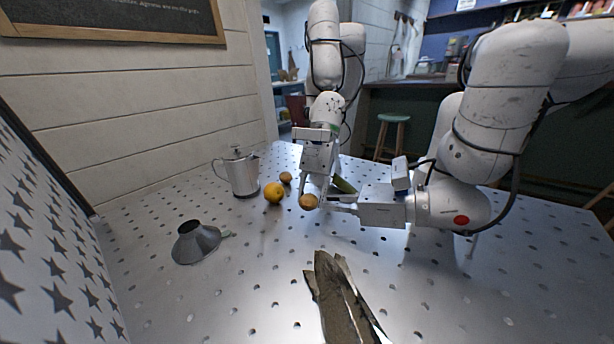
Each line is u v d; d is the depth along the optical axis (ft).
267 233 1.565
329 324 0.905
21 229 0.731
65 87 1.868
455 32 9.494
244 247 1.455
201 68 2.715
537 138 5.034
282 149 3.205
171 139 2.679
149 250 1.492
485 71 0.751
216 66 2.868
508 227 1.452
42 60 1.730
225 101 3.111
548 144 4.955
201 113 2.884
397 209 1.096
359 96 6.660
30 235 0.761
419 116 6.568
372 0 5.584
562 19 7.134
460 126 0.876
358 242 1.424
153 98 2.403
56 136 1.909
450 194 1.008
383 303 1.052
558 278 1.105
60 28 1.713
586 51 0.755
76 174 2.085
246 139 3.622
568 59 0.784
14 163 1.058
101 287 1.077
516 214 1.563
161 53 2.341
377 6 5.891
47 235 0.887
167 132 2.619
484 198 0.948
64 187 1.664
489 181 0.863
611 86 3.572
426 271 1.194
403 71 9.285
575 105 4.436
